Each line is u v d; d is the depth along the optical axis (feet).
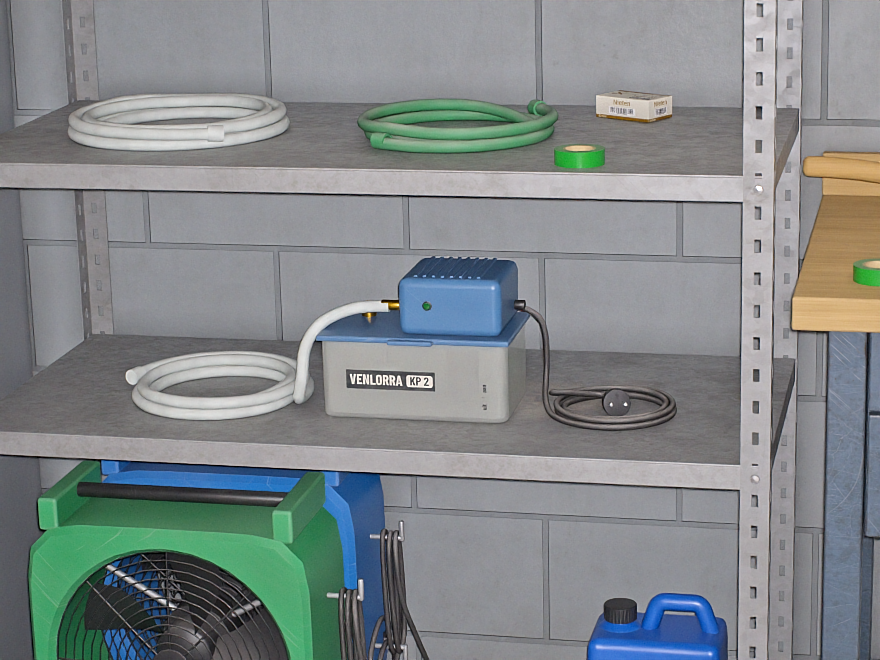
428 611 11.333
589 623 11.159
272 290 11.073
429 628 11.356
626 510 10.963
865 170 9.733
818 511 10.751
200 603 10.152
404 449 9.384
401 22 10.583
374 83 10.688
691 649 10.164
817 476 10.708
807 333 10.540
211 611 10.328
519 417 9.778
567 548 11.082
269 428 9.714
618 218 10.597
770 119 8.676
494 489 11.086
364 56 10.665
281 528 9.760
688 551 10.948
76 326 11.355
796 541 10.814
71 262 11.270
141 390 10.009
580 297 10.737
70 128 9.942
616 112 10.071
